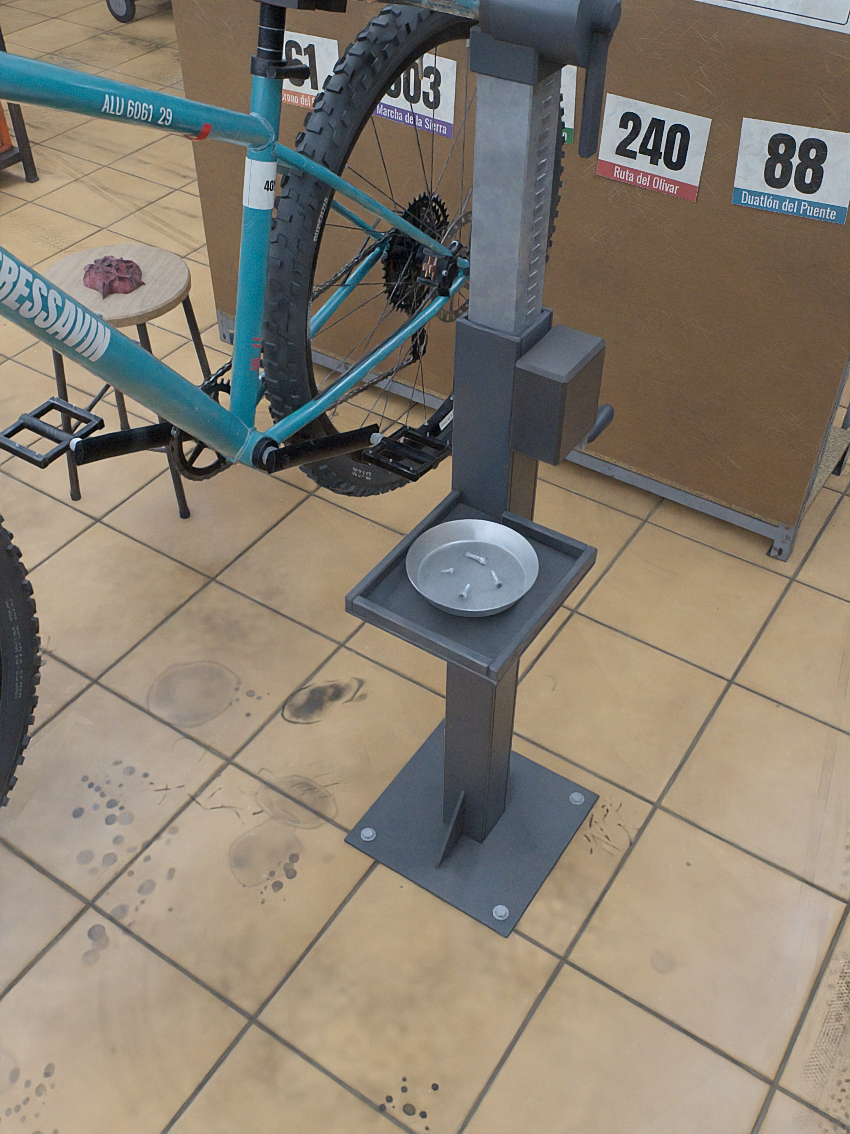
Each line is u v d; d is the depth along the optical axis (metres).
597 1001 1.645
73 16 4.987
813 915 1.748
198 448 1.373
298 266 1.279
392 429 2.694
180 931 1.727
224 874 1.801
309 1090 1.551
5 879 1.794
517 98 1.011
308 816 1.882
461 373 1.238
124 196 3.637
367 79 1.252
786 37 1.738
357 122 1.268
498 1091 1.550
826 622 2.218
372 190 2.386
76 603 2.255
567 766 1.959
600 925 1.735
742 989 1.659
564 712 2.048
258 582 2.301
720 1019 1.626
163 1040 1.602
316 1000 1.646
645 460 2.395
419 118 2.209
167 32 4.829
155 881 1.791
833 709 2.054
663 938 1.719
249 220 1.210
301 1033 1.610
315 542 2.393
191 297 3.158
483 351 1.200
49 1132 1.510
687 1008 1.638
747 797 1.911
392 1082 1.559
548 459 1.225
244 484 2.538
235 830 1.862
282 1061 1.580
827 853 1.830
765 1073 1.569
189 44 2.437
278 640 2.181
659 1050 1.592
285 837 1.852
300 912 1.751
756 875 1.800
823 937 1.721
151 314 2.153
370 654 2.154
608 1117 1.525
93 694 2.079
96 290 2.195
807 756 1.975
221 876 1.798
